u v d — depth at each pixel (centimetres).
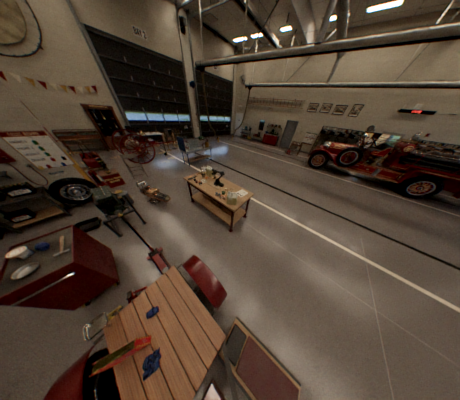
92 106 489.5
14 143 196.9
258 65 884.3
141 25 514.9
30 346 126.9
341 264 235.9
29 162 215.9
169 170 483.0
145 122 674.6
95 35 441.9
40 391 108.8
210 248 235.0
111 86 524.1
